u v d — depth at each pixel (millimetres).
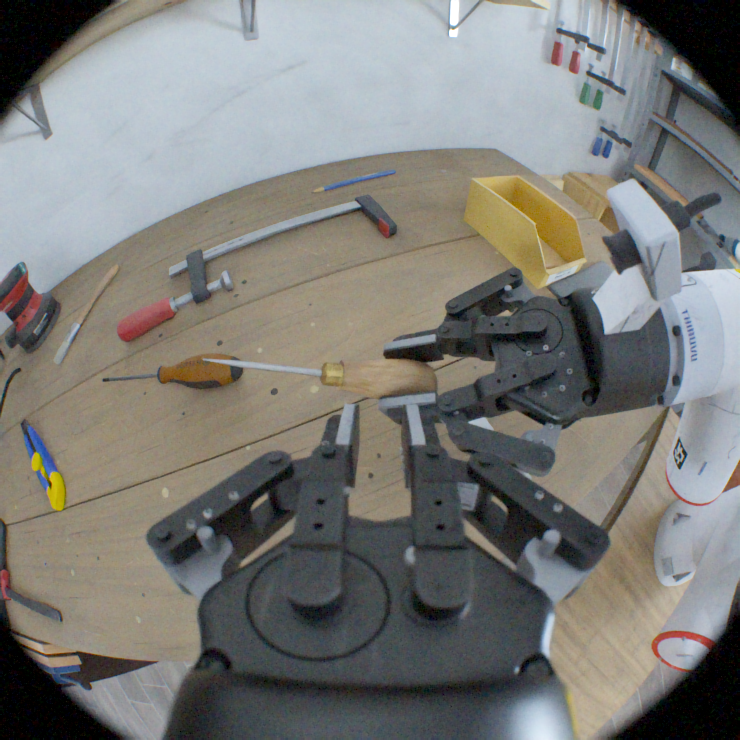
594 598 236
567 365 145
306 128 493
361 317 332
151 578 189
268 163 530
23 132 140
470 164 562
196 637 164
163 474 245
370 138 567
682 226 64
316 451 108
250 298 352
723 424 100
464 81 483
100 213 409
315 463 102
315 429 270
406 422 129
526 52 405
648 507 287
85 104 209
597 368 122
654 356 105
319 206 455
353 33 332
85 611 147
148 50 200
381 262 378
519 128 633
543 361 145
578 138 697
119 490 233
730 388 88
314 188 491
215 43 259
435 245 397
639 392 115
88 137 269
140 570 191
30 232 310
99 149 305
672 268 67
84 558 183
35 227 313
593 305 126
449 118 569
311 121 483
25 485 209
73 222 378
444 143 633
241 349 314
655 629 173
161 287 374
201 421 272
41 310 320
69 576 165
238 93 370
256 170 532
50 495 198
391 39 359
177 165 436
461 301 196
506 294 188
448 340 191
